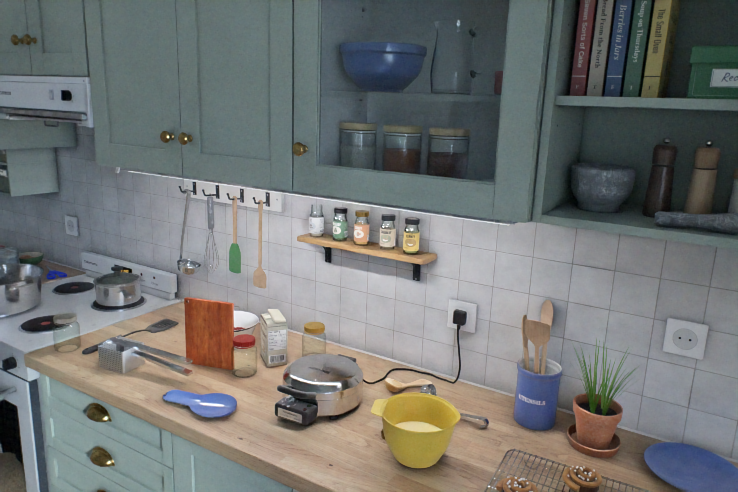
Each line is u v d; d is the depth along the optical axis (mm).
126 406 1536
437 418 1363
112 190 2393
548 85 1135
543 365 1498
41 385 1828
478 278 1614
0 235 2925
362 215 1701
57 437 1851
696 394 1377
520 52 1122
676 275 1353
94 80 1804
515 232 1535
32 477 1900
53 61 1895
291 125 1440
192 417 1456
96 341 1878
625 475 1291
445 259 1656
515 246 1541
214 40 1531
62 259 2676
